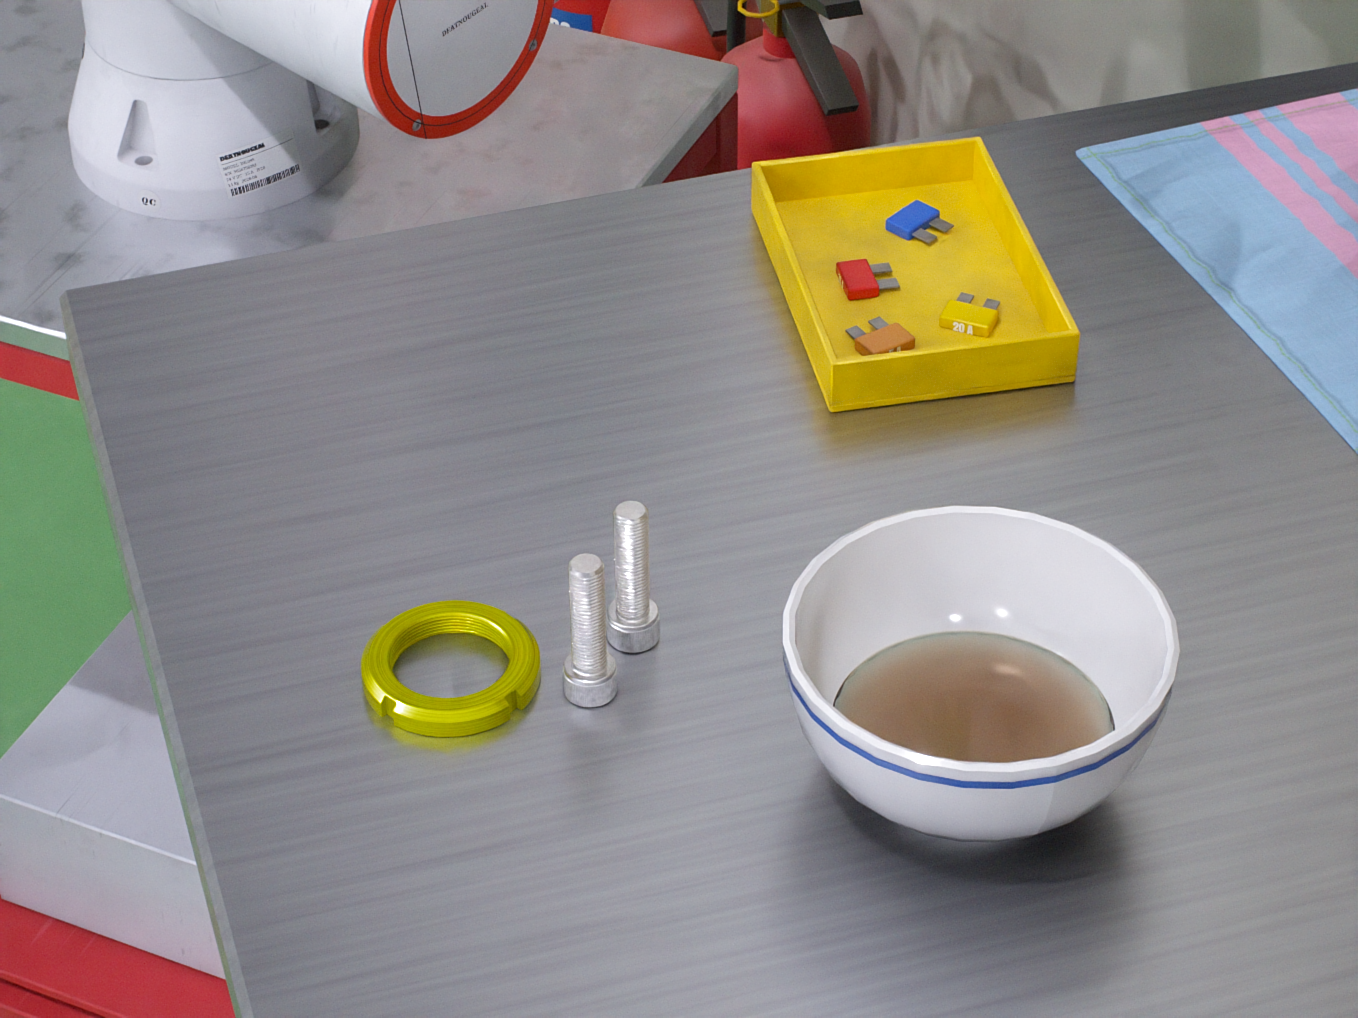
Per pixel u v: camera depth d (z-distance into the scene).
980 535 0.912
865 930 0.854
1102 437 1.029
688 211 1.136
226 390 1.052
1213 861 0.874
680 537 0.989
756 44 2.022
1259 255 1.111
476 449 1.025
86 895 1.806
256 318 1.085
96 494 2.391
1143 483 1.009
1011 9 2.045
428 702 0.916
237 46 1.442
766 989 0.838
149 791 1.782
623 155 1.524
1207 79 1.760
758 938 0.852
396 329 1.079
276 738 0.916
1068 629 0.913
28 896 1.834
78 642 2.256
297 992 0.838
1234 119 1.183
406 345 1.072
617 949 0.849
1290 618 0.956
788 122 1.997
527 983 0.840
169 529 0.993
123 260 1.455
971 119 2.166
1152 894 0.864
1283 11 1.646
